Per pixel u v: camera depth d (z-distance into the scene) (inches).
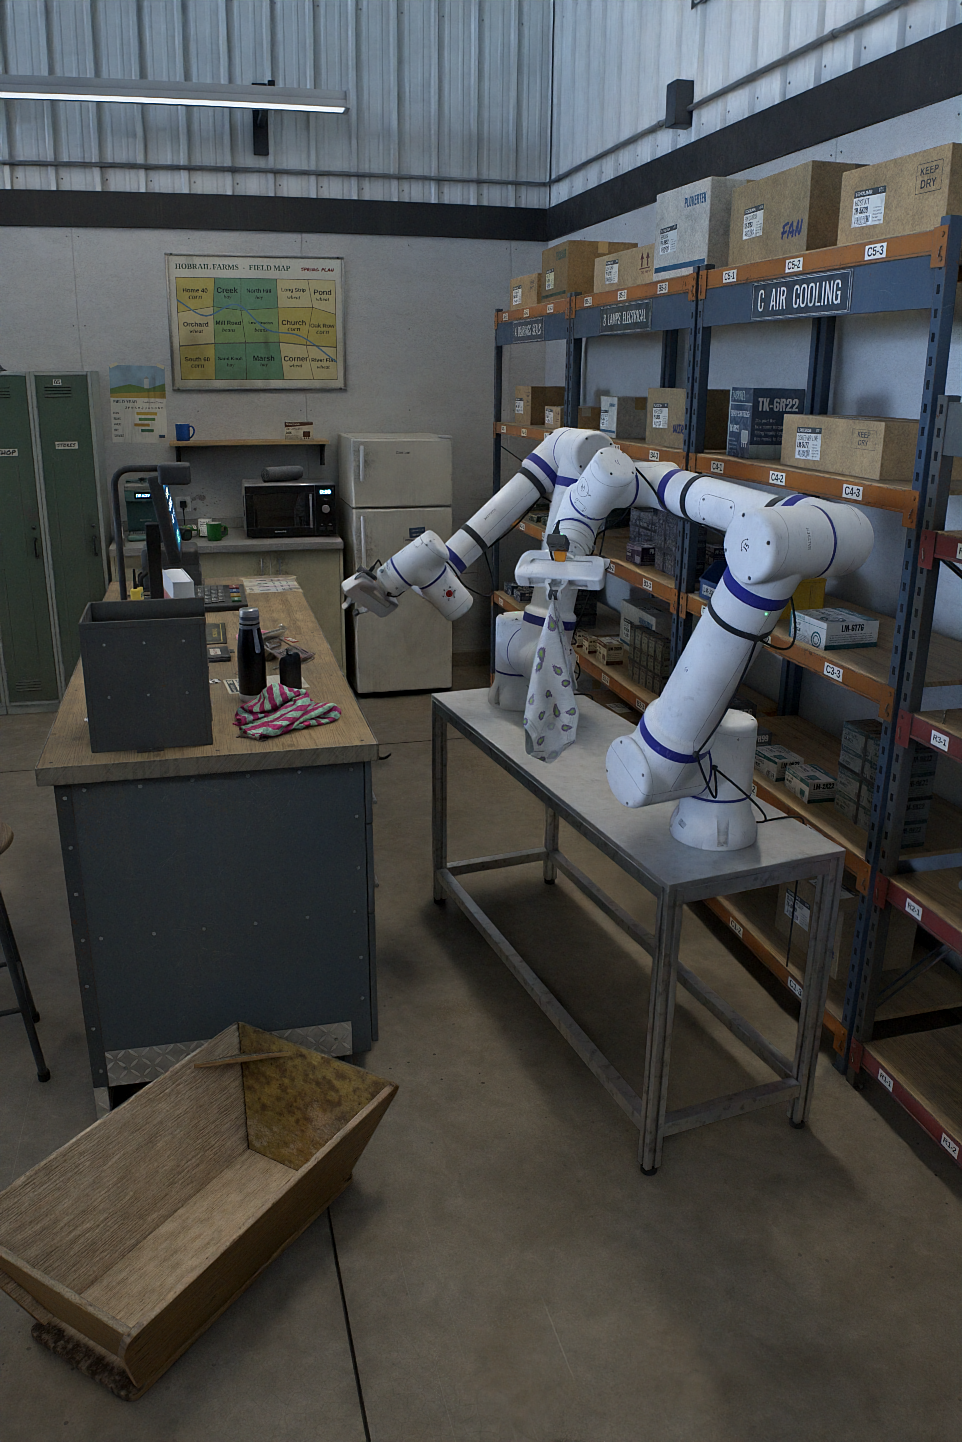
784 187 112.48
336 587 229.11
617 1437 70.83
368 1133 91.91
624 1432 71.19
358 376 240.04
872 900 102.64
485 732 123.01
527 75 229.57
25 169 210.75
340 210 227.75
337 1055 106.21
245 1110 98.31
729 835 92.29
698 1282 83.92
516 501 123.41
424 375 243.69
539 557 93.21
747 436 125.55
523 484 123.40
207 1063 94.84
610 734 122.77
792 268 108.62
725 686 80.73
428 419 246.92
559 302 178.82
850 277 98.86
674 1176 95.66
